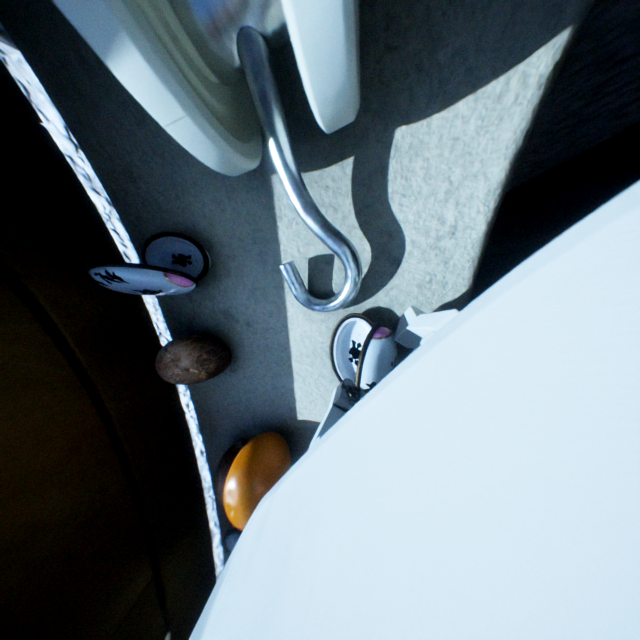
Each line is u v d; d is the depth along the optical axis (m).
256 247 0.117
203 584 0.269
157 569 0.213
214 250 0.127
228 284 0.134
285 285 0.120
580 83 0.173
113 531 0.169
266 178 0.102
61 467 0.139
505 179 0.077
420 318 0.064
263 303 0.130
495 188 0.078
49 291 0.128
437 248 0.088
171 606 0.234
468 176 0.079
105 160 0.129
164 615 0.230
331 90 0.055
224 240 0.122
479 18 0.070
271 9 0.057
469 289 0.091
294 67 0.086
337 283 0.108
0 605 0.137
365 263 0.100
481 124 0.075
